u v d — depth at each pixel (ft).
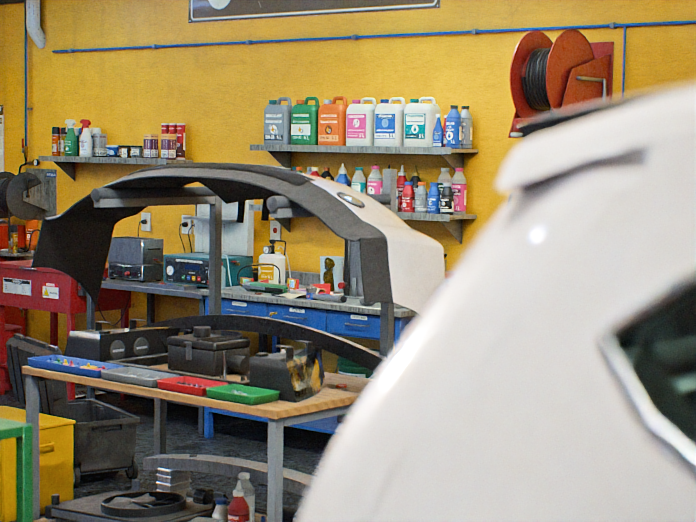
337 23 27.822
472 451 3.910
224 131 29.919
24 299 31.229
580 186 4.024
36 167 33.926
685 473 3.469
